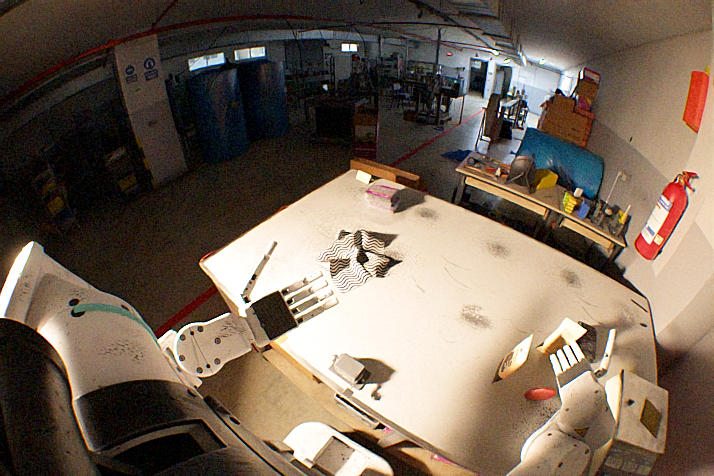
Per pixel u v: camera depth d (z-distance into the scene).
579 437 0.190
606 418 0.170
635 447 0.199
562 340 0.502
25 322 0.069
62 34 0.732
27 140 2.807
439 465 0.883
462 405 0.512
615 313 0.628
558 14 1.513
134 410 0.059
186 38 3.904
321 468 0.608
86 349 0.070
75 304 0.087
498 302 0.748
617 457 0.216
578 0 0.926
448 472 0.845
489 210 2.581
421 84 7.038
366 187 1.313
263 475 0.068
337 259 0.872
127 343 0.093
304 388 1.248
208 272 0.864
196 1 1.809
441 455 0.420
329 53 11.307
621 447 0.227
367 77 4.873
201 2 1.907
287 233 1.034
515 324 0.677
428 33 6.877
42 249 0.107
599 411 0.176
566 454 0.167
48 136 3.463
